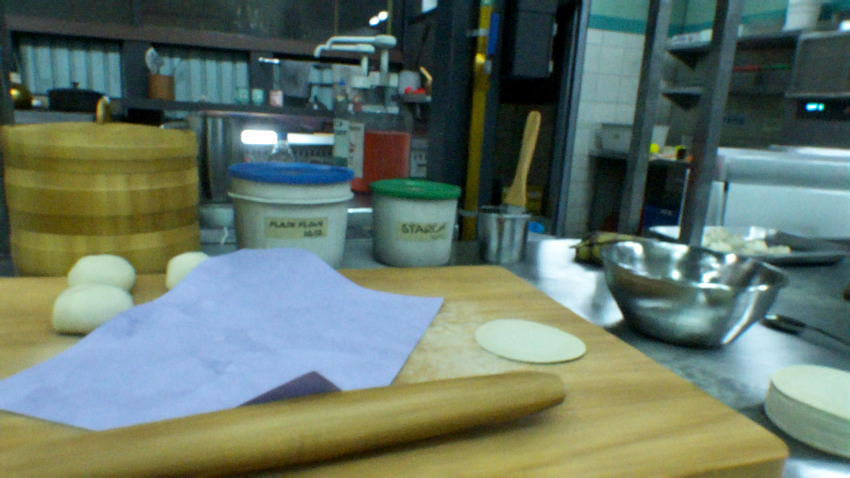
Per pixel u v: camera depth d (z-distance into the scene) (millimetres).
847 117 2675
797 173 1844
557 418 337
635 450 309
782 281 517
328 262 700
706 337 524
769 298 509
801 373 427
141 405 322
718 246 907
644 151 941
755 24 3753
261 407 273
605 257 566
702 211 828
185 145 623
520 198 815
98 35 3241
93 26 3224
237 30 5675
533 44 1377
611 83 4281
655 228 1013
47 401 320
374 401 286
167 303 465
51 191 554
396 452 294
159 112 3522
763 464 309
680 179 3455
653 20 899
